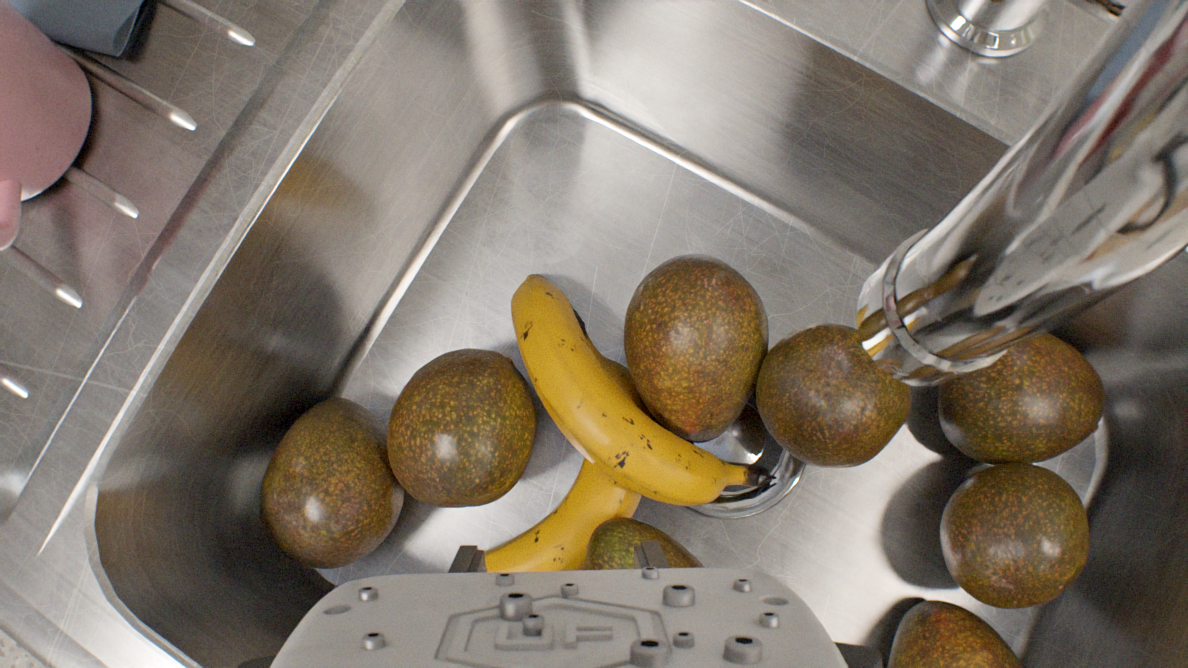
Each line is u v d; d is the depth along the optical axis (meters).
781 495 0.477
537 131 0.524
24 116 0.320
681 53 0.422
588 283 0.505
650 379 0.436
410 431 0.412
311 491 0.408
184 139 0.364
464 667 0.132
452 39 0.422
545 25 0.453
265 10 0.374
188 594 0.369
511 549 0.450
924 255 0.129
